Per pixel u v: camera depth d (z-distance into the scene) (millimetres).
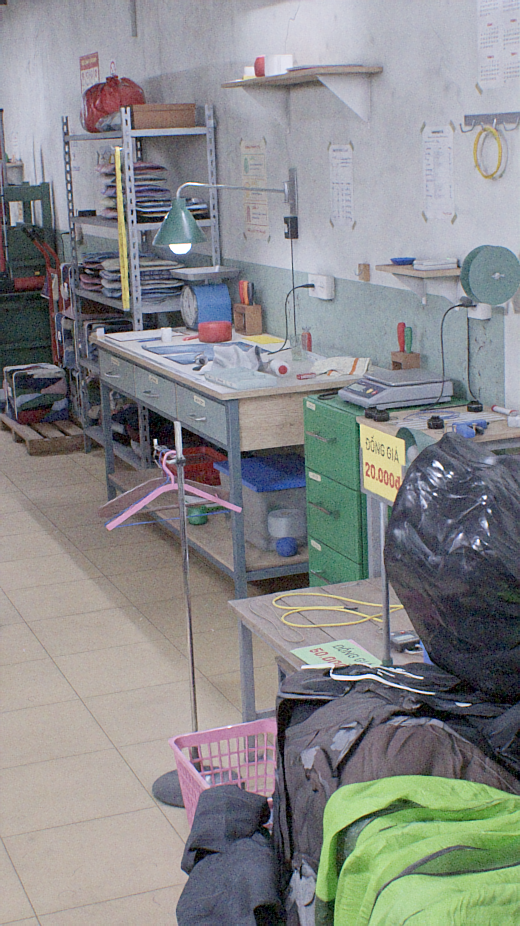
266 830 2712
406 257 4821
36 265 9891
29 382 8239
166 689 4390
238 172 6373
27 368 8430
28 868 3324
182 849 3384
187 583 3578
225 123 6454
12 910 3140
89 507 6662
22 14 10050
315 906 2194
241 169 6333
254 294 6367
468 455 2565
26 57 10086
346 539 4615
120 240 6540
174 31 6972
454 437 2593
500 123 4244
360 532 4532
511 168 4223
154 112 6524
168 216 5614
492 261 4079
